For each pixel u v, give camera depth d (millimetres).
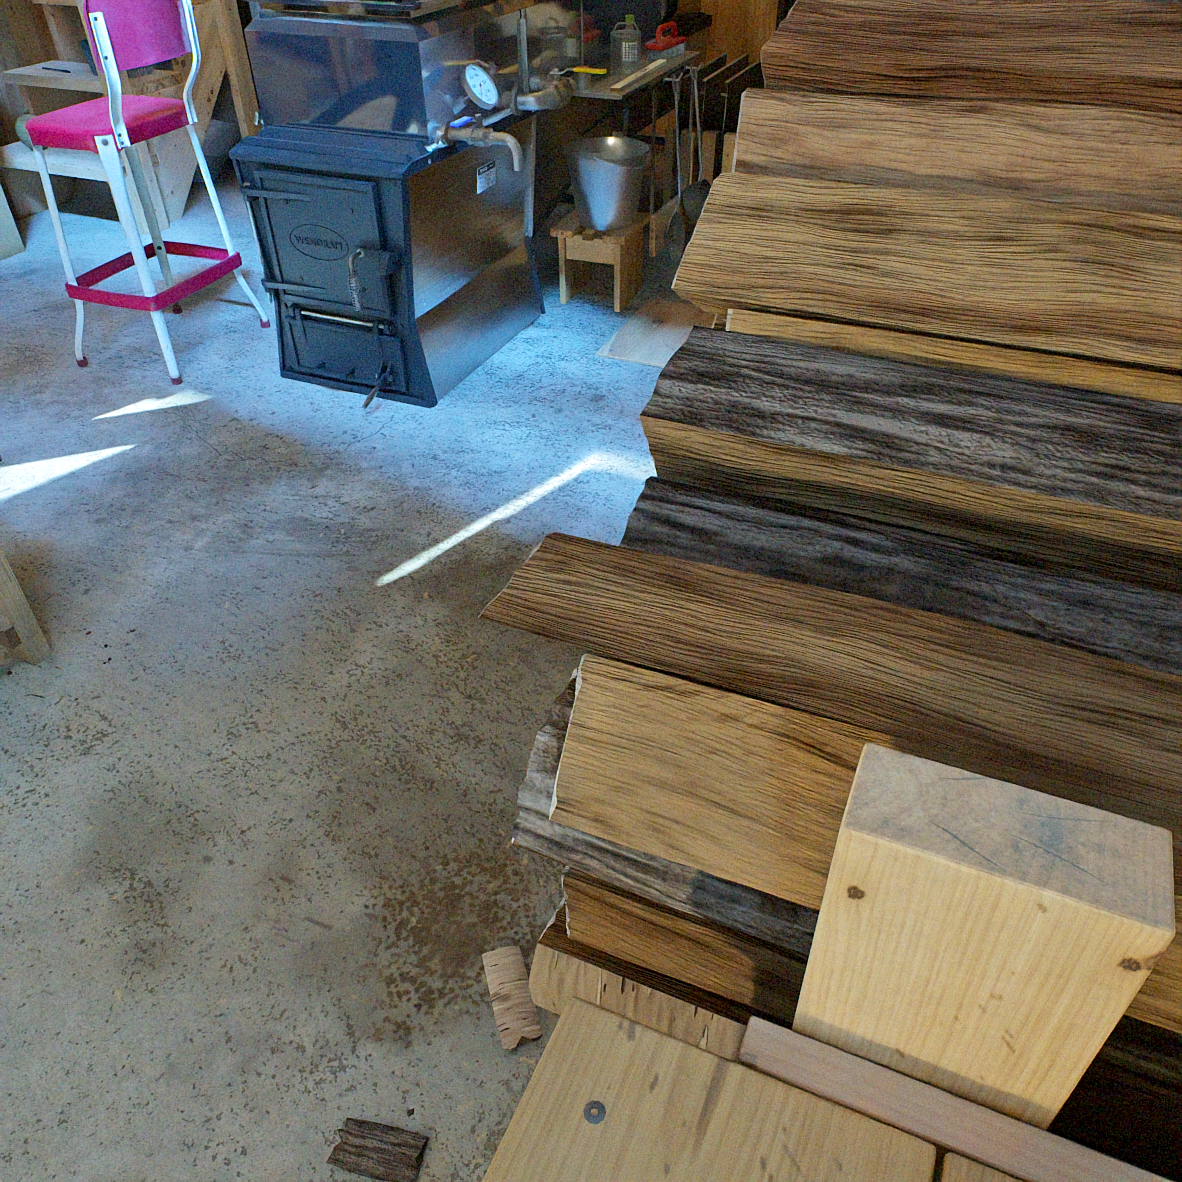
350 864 1368
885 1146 308
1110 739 324
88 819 1436
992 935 283
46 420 2402
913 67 517
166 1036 1177
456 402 2451
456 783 1481
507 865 1364
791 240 501
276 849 1390
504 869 1359
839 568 439
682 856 390
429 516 2051
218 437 2325
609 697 386
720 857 383
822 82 547
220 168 3984
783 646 362
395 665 1690
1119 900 262
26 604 1650
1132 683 338
